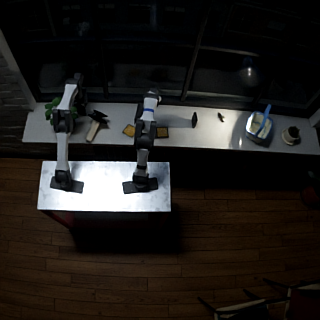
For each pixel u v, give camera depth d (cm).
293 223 239.7
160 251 221.2
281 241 232.5
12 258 205.2
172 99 176.0
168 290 210.1
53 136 163.0
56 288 201.2
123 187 151.0
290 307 167.8
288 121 183.8
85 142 163.5
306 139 180.0
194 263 220.0
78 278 206.5
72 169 153.0
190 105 178.4
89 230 221.9
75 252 214.0
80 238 218.7
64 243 215.6
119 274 211.3
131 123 170.9
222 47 129.6
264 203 244.5
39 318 189.8
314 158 204.9
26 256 207.6
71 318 193.5
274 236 233.8
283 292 215.3
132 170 156.1
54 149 223.5
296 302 169.1
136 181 145.9
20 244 210.6
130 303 203.4
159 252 220.9
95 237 220.3
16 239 211.6
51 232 217.6
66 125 129.5
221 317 163.2
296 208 245.4
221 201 241.6
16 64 133.0
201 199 240.6
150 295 207.3
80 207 145.6
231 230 232.8
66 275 206.2
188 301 207.9
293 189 252.4
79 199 147.2
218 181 248.2
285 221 239.8
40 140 161.2
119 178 153.7
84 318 194.8
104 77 152.0
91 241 218.7
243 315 164.3
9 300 191.5
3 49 115.0
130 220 204.6
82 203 146.6
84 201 147.1
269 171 256.8
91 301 200.7
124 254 217.6
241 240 230.2
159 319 200.5
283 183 253.6
